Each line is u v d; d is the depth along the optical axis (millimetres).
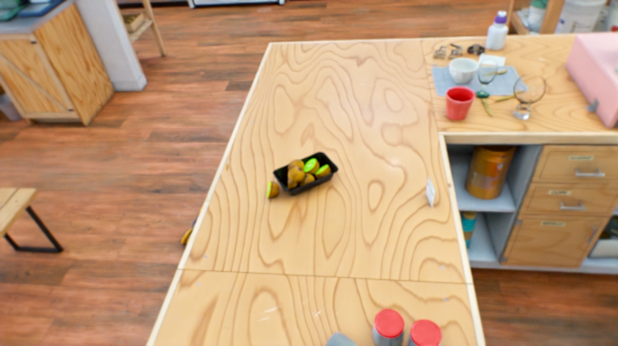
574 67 1750
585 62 1661
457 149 2089
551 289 2127
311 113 1732
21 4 3278
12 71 3302
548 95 1686
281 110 1768
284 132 1650
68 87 3401
